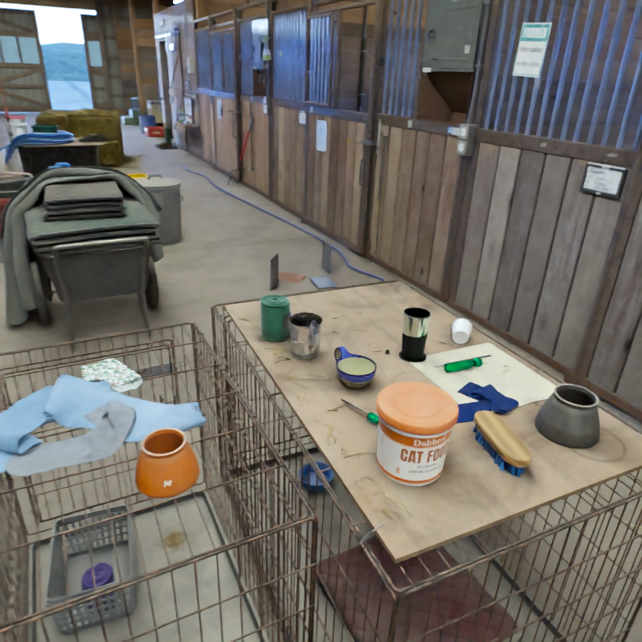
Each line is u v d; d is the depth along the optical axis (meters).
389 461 0.998
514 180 3.082
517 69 2.932
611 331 2.594
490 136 3.184
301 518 0.962
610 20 3.430
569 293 2.868
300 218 5.991
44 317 3.158
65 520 1.666
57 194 2.802
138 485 1.003
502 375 1.391
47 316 3.166
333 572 1.612
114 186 3.074
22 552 1.628
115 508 1.716
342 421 1.181
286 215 6.095
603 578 1.746
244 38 6.787
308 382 1.326
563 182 2.776
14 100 17.354
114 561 1.716
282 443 2.325
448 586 1.570
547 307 3.004
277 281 4.067
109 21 17.545
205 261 4.515
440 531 0.903
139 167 8.702
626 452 1.117
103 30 17.573
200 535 1.829
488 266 3.387
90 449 1.111
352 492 0.980
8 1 16.065
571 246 2.795
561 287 2.895
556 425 1.130
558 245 2.869
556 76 3.421
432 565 1.644
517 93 3.338
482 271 3.444
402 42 3.832
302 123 5.544
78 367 2.849
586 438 1.114
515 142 3.018
